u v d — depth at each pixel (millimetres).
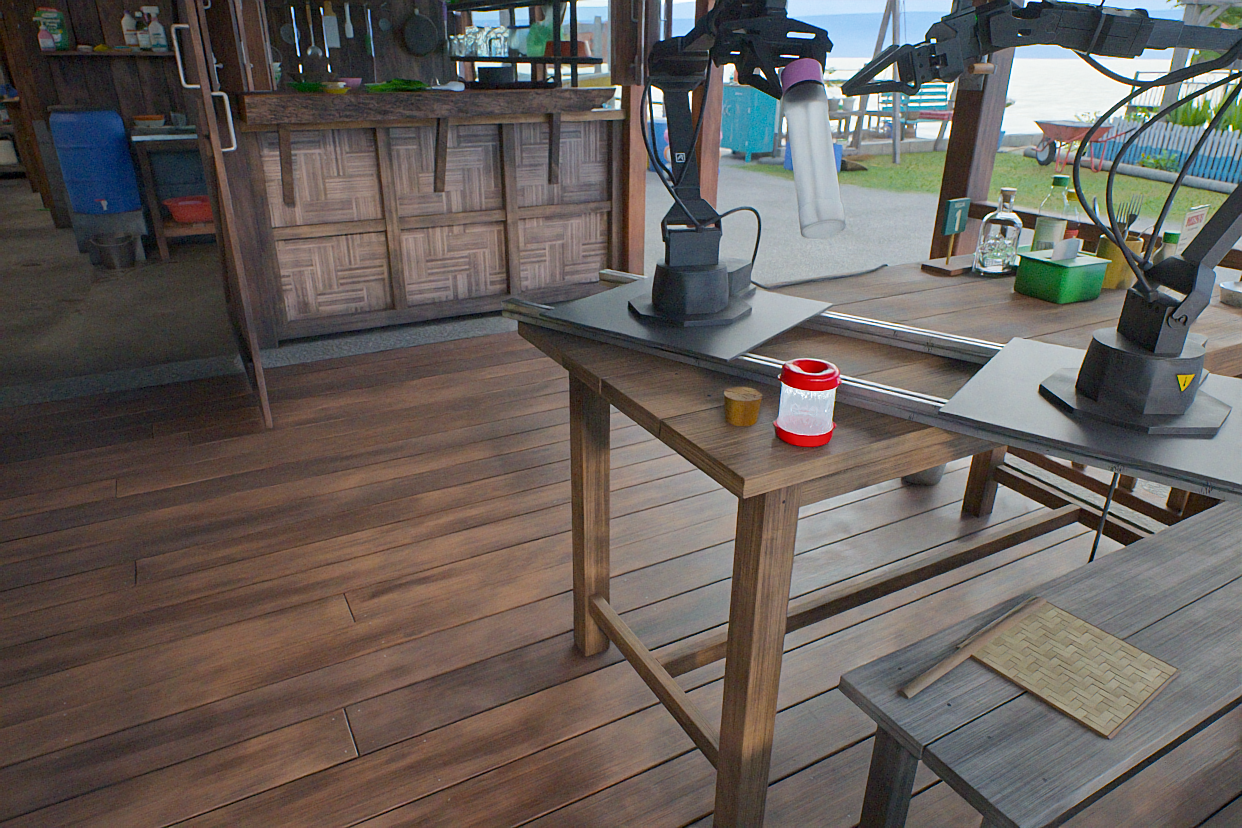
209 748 1520
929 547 2155
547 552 2125
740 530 1114
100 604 1915
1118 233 1004
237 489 2425
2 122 8144
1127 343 1025
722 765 1293
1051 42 880
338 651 1769
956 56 847
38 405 2997
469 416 2924
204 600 1931
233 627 1841
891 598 1951
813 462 988
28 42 4773
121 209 4973
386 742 1535
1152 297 995
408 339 3710
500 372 3333
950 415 1026
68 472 2519
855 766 1489
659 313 1388
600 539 1650
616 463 2591
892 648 1786
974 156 2334
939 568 1827
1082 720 998
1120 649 1117
